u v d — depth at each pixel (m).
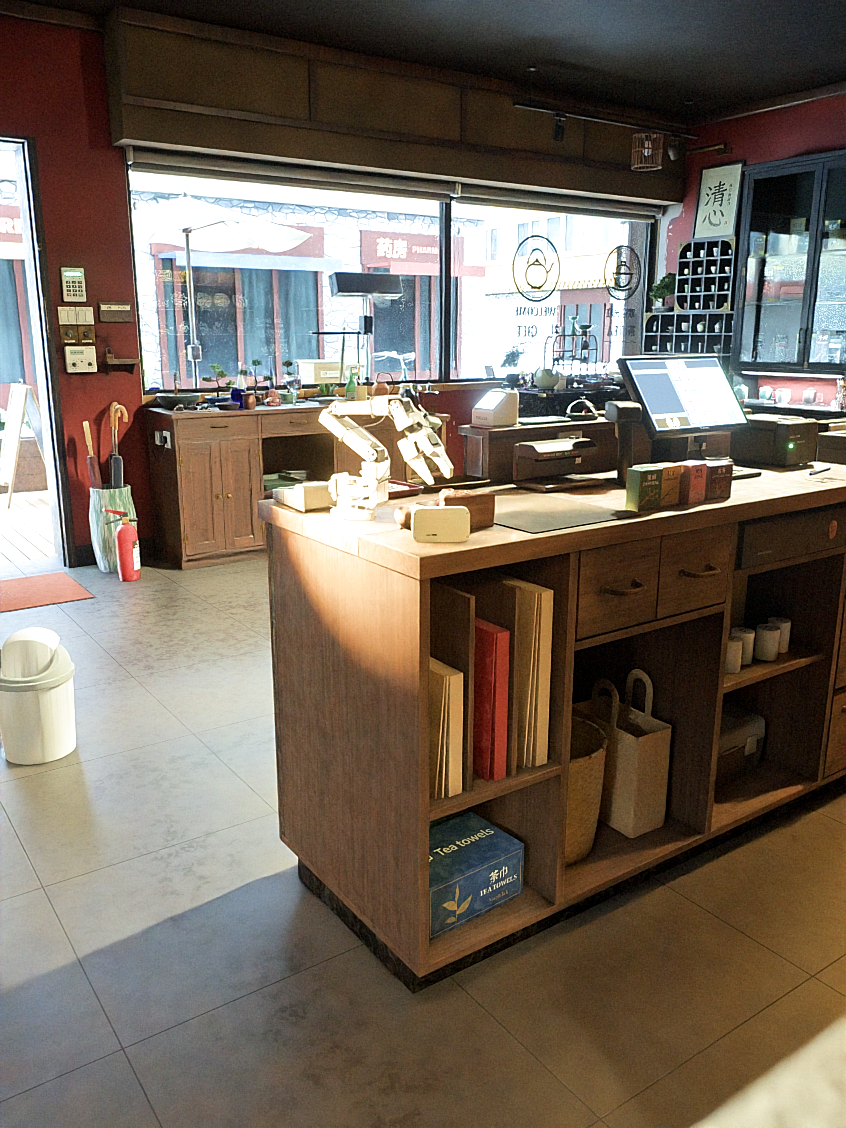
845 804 2.500
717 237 6.511
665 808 2.192
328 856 1.968
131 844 2.306
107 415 4.922
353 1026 1.704
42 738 2.716
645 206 6.880
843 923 1.999
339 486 1.818
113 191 4.707
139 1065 1.614
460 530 1.593
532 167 5.943
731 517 1.946
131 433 5.015
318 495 1.848
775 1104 1.532
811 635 2.371
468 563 1.554
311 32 4.726
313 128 5.029
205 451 4.822
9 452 6.738
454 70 5.420
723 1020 1.719
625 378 2.233
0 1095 1.551
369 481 1.766
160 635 3.882
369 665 1.700
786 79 5.617
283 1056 1.634
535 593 1.730
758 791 2.367
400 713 1.632
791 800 2.459
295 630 1.942
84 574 4.849
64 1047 1.654
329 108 5.071
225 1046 1.657
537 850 1.923
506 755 1.776
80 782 2.622
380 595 1.631
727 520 1.940
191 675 3.433
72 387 4.790
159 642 3.795
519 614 1.696
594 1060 1.625
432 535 1.594
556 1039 1.673
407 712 1.612
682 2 4.293
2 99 4.342
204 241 8.034
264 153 4.914
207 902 2.073
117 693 3.263
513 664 1.717
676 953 1.903
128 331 4.894
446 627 1.693
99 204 4.682
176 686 3.327
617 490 2.109
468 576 1.795
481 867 1.837
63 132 4.519
